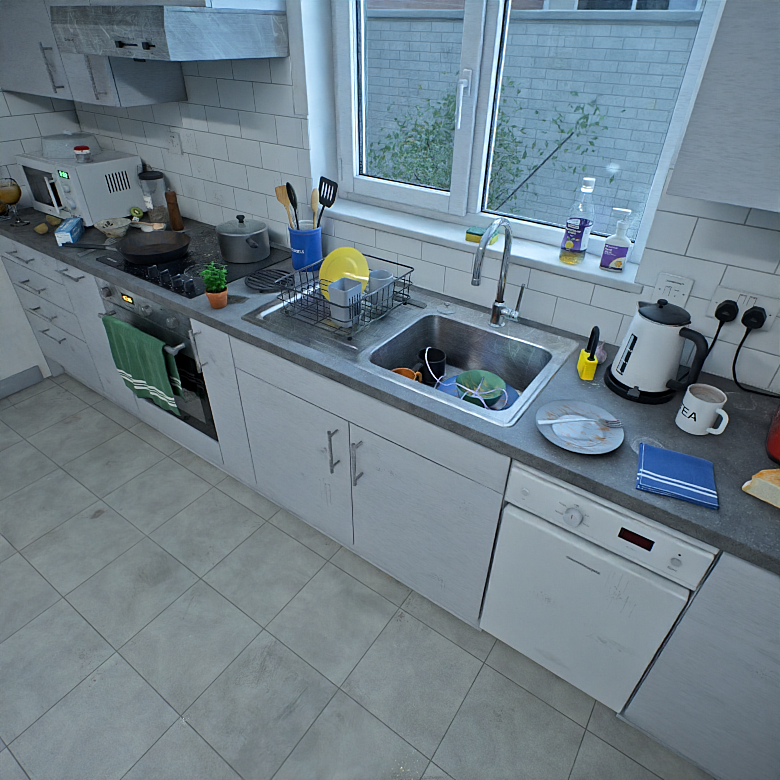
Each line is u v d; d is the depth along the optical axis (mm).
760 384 1374
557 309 1609
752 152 917
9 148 2438
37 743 1460
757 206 949
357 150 1940
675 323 1204
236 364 1735
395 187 1886
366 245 1931
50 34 1930
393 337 1567
